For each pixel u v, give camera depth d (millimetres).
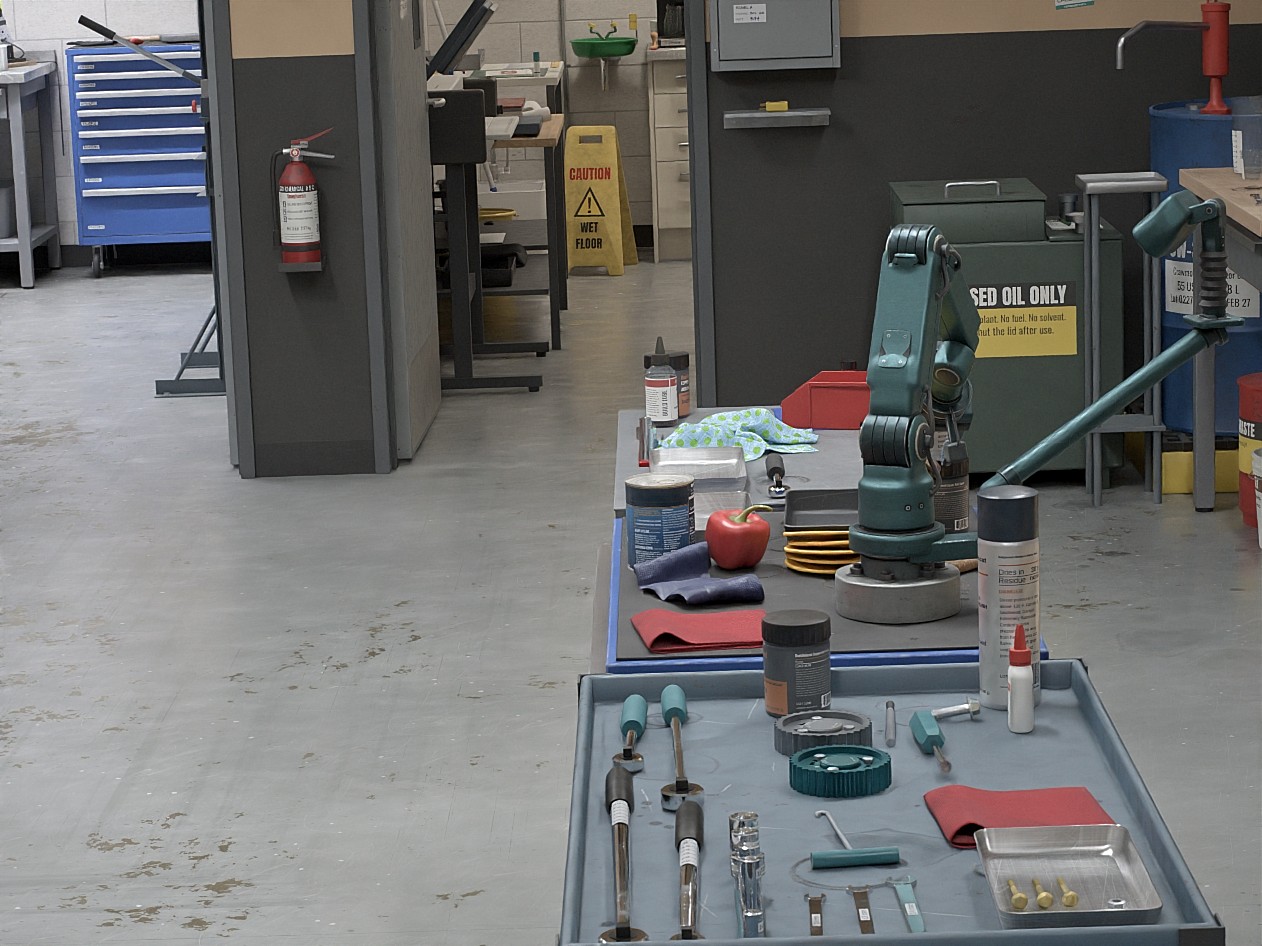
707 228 9354
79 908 5661
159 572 8298
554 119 12327
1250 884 5567
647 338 11892
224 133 9310
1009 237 8774
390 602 7878
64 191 14521
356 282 9402
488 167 14142
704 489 4643
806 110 9220
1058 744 3357
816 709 3486
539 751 6542
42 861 5935
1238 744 6412
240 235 9366
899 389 3807
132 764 6550
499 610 7757
